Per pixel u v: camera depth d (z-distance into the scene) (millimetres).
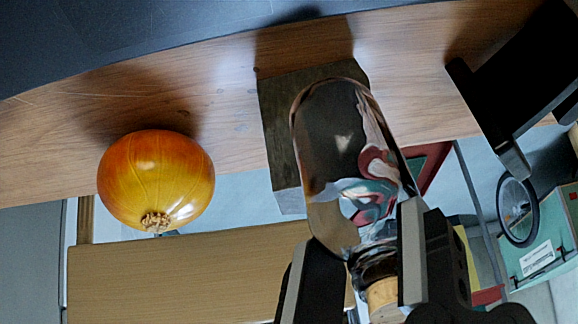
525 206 2387
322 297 129
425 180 1869
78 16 179
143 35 200
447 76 296
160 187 265
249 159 362
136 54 211
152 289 507
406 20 241
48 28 180
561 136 2170
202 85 267
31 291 1000
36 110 255
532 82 238
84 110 267
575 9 236
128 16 187
